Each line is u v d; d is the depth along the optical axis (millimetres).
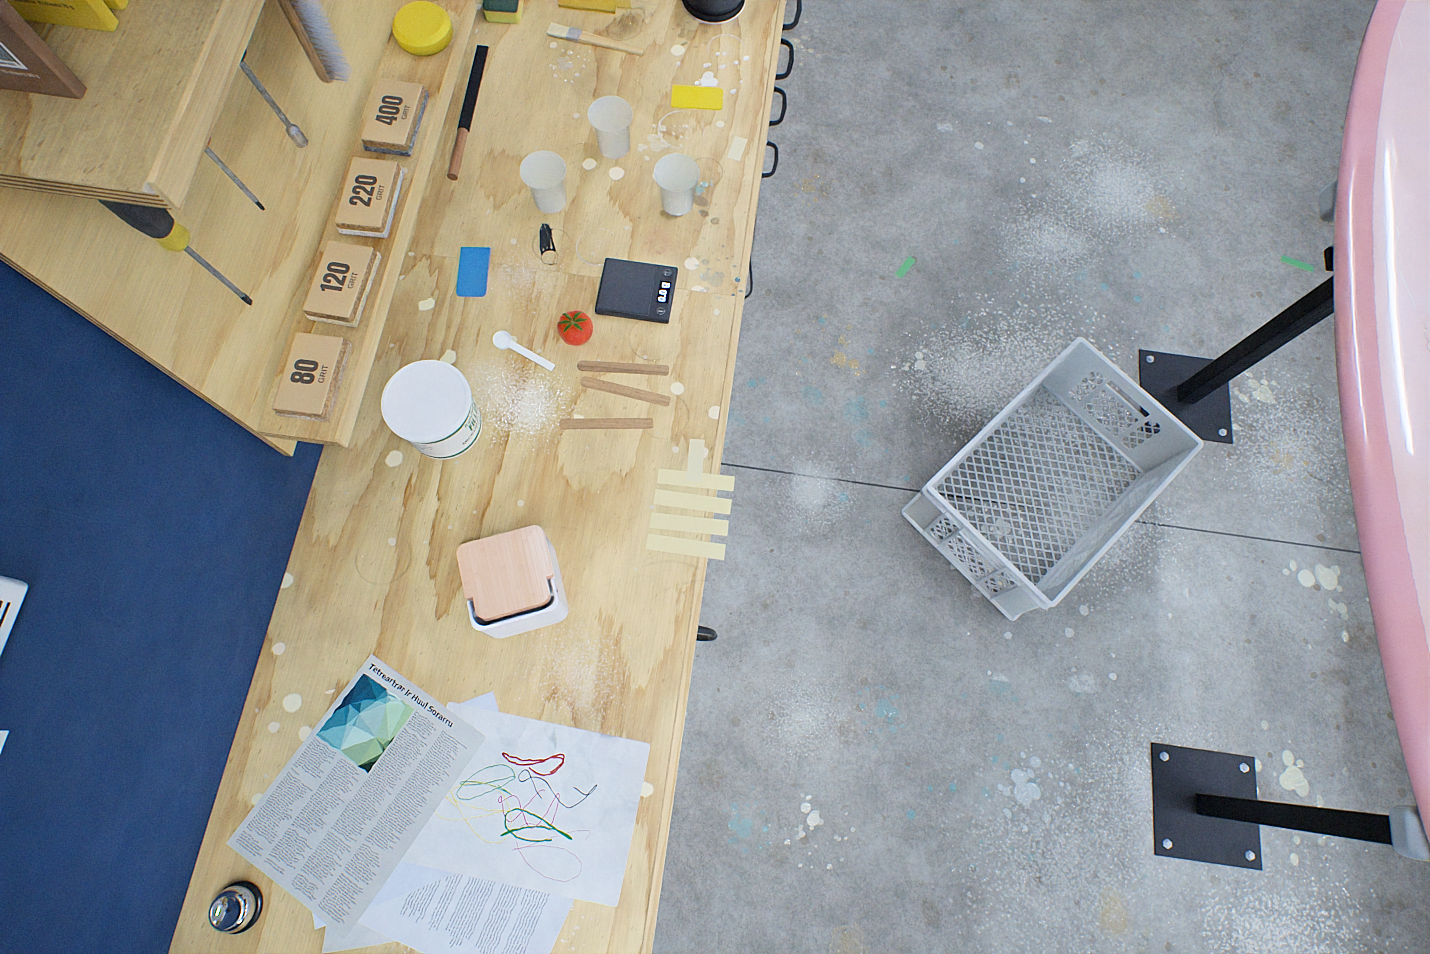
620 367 1328
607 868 1098
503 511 1249
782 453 2248
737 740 2010
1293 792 2013
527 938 1069
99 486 829
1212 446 2295
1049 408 2316
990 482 2235
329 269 1082
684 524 1250
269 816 1105
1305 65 2739
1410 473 1283
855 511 2203
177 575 969
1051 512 2217
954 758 2013
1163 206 2543
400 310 1349
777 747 2008
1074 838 1964
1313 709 2077
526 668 1177
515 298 1363
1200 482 2260
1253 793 2003
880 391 2316
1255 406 2338
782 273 2425
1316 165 2611
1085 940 1896
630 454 1284
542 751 1141
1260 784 2016
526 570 1106
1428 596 1222
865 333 2372
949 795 1986
